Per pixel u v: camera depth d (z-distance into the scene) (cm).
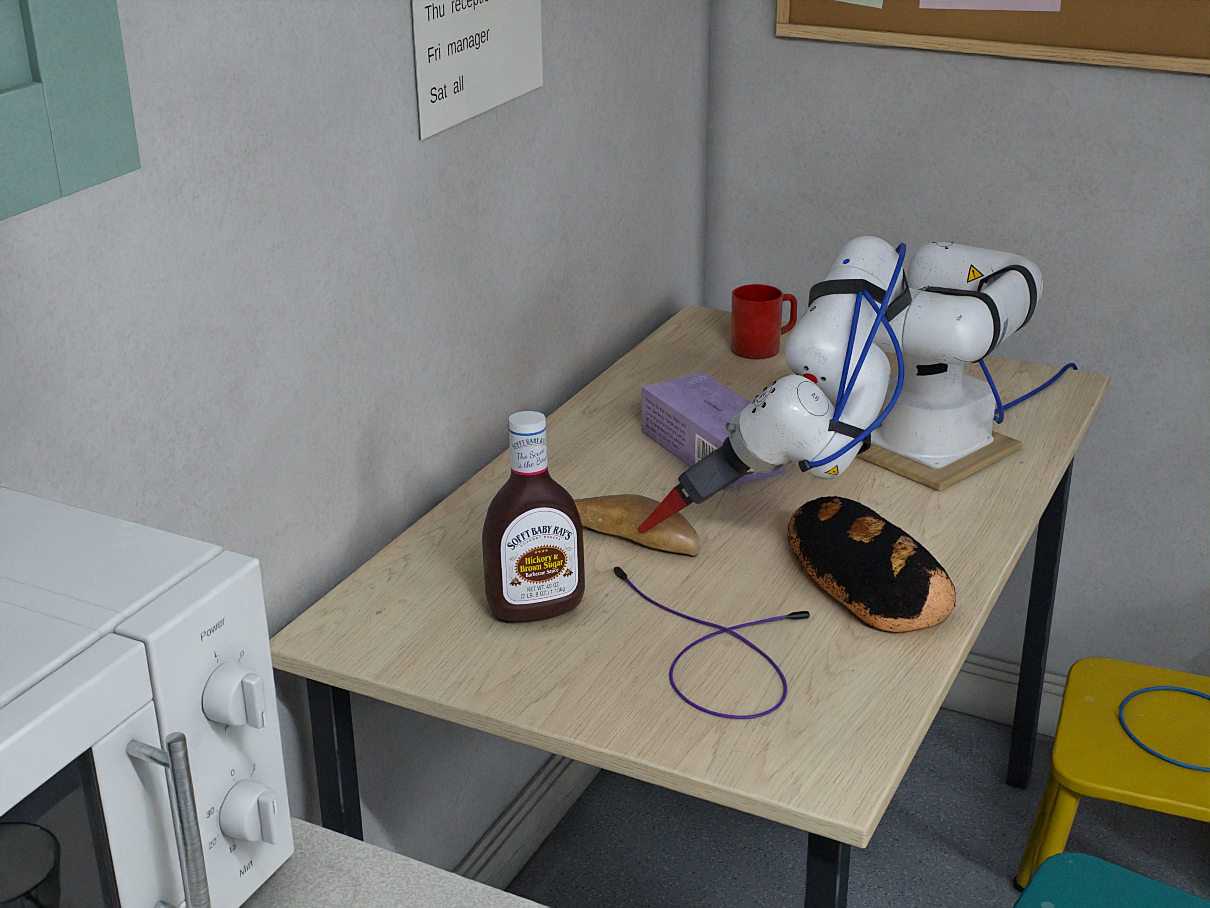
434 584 186.9
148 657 98.9
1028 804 265.5
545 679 169.3
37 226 137.4
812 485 208.6
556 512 174.8
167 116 149.2
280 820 115.4
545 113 215.0
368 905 115.2
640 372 242.3
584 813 264.3
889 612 174.0
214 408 163.7
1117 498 260.2
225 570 105.4
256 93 160.1
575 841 258.0
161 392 155.9
